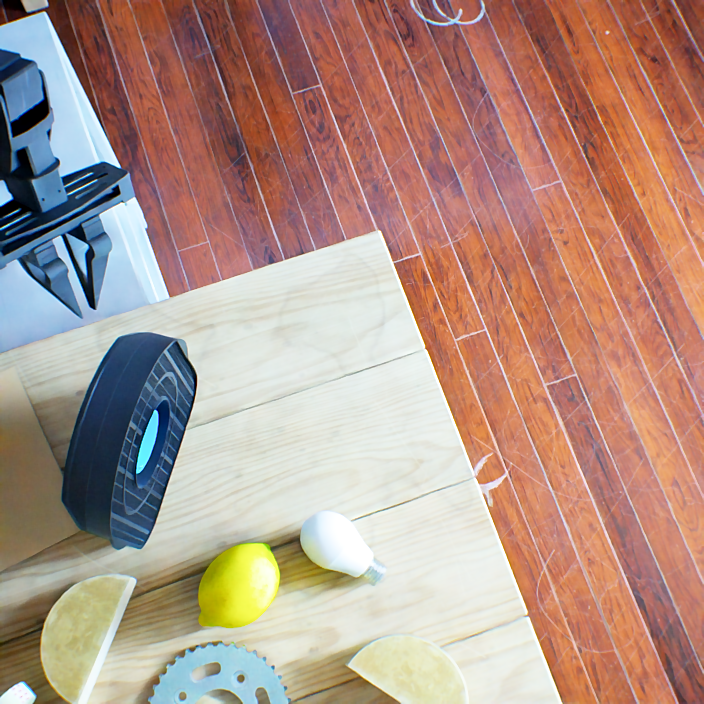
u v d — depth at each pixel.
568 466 1.832
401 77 2.064
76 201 0.805
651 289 1.930
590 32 2.093
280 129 2.031
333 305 1.130
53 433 1.089
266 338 1.119
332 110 2.043
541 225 1.968
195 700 1.004
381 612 1.034
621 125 2.031
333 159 2.011
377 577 1.018
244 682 1.013
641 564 1.781
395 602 1.037
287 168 2.006
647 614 1.756
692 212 1.976
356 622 1.031
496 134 2.026
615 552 1.787
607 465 1.832
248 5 2.115
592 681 1.725
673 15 2.105
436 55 2.079
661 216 1.973
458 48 2.083
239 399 1.099
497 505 1.811
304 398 1.100
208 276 1.940
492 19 2.103
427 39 2.090
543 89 2.055
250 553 0.993
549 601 1.763
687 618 1.754
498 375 1.881
